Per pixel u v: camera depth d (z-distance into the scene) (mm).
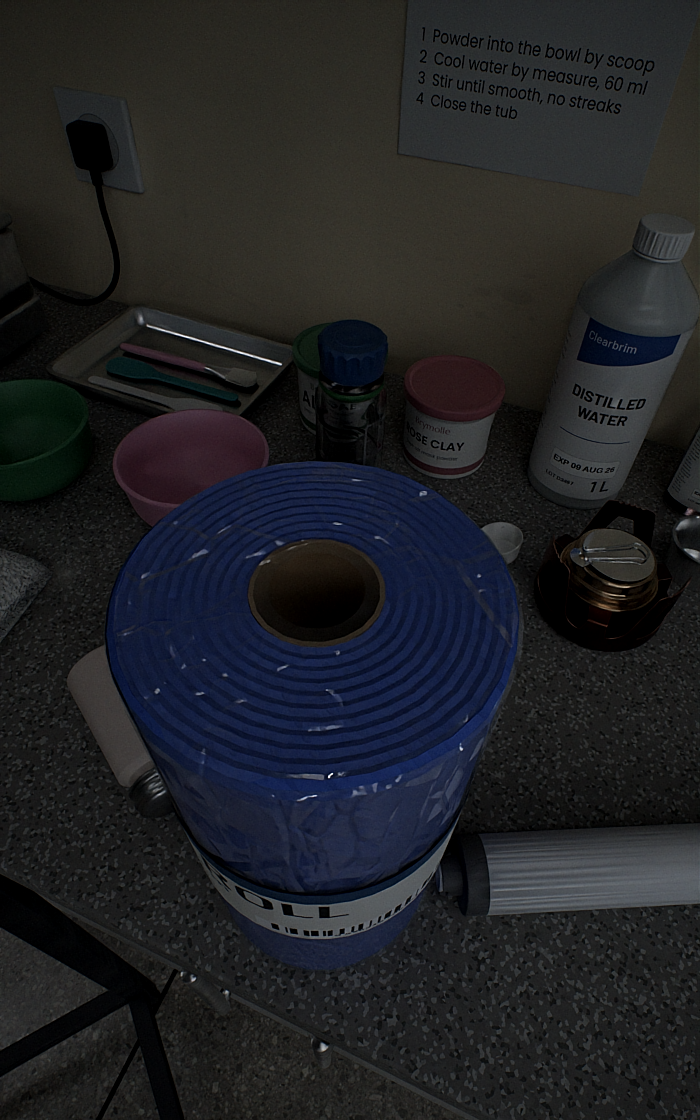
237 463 584
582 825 406
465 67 511
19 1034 1042
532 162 539
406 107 546
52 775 415
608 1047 333
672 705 463
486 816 407
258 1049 1040
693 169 503
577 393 511
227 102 600
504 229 586
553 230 571
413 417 578
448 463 593
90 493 581
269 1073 1021
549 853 353
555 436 551
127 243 753
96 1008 955
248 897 248
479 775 424
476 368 592
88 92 637
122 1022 1057
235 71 579
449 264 628
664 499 602
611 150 512
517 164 544
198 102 610
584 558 475
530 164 540
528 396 695
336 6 517
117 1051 1033
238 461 583
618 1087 323
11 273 662
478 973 352
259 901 245
